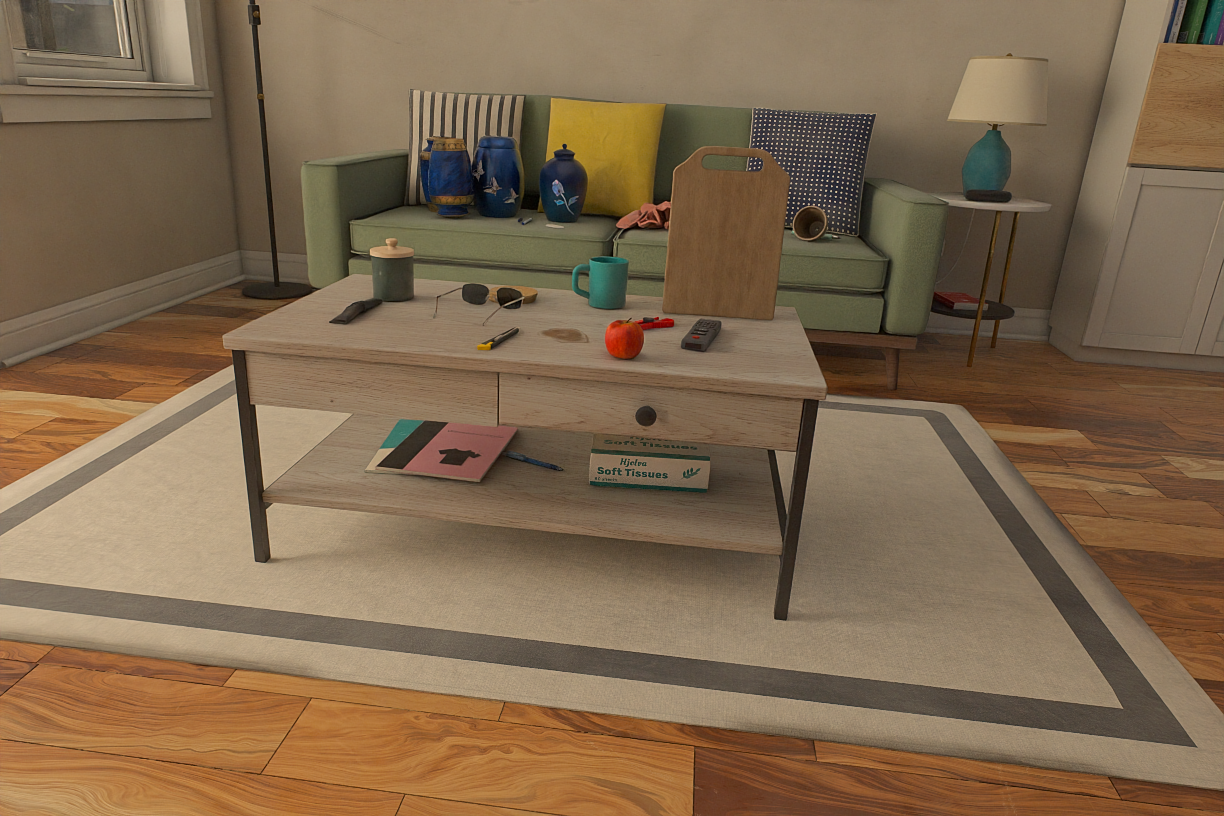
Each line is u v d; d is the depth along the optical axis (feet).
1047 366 10.171
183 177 10.876
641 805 3.498
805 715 4.057
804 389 4.284
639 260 8.650
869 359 10.061
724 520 4.937
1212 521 6.339
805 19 10.444
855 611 4.925
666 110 10.119
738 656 4.465
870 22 10.369
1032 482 6.856
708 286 5.486
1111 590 5.300
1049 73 10.326
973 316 9.867
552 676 4.233
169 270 10.759
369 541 5.403
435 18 10.955
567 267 8.787
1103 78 10.275
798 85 10.710
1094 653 4.655
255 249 12.337
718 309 5.532
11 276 8.283
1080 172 10.664
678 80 10.860
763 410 4.390
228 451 6.602
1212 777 3.805
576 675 4.250
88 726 3.760
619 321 4.538
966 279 11.279
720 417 4.432
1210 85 9.143
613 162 9.724
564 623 4.665
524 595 4.907
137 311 10.140
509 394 4.531
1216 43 9.195
